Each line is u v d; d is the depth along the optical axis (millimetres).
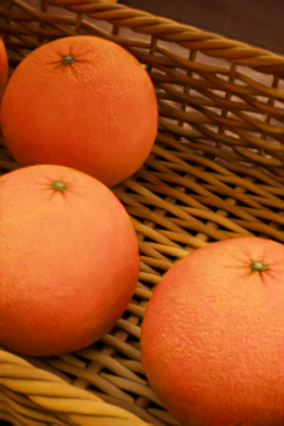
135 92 434
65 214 351
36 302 347
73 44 439
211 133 496
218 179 484
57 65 430
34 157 435
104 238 356
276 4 2163
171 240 456
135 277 373
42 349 364
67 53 434
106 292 357
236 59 472
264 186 481
